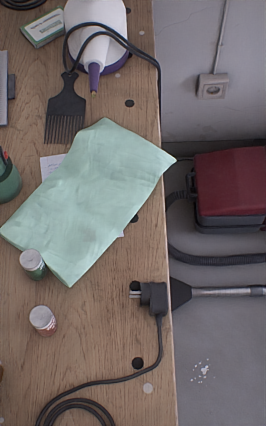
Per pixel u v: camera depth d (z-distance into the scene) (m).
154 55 1.047
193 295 1.701
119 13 0.941
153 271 0.847
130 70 1.031
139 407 0.757
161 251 0.862
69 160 0.923
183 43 1.440
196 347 1.658
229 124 1.791
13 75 1.021
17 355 0.794
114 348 0.795
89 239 0.861
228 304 1.717
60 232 0.874
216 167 1.703
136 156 0.897
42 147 0.956
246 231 1.778
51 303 0.828
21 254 0.802
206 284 1.748
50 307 0.825
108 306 0.824
